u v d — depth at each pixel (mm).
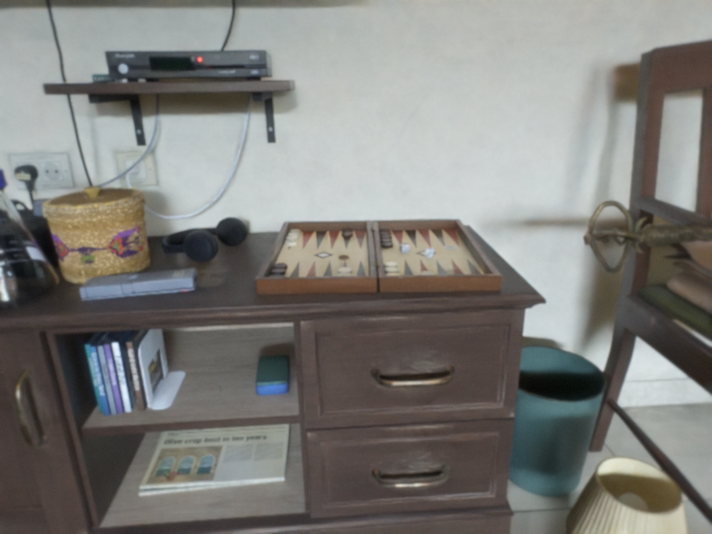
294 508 986
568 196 1220
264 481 1048
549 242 1257
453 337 850
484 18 1074
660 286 1044
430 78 1107
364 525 959
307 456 912
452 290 829
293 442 1165
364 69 1091
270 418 916
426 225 1149
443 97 1122
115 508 995
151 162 1116
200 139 1115
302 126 1121
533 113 1148
